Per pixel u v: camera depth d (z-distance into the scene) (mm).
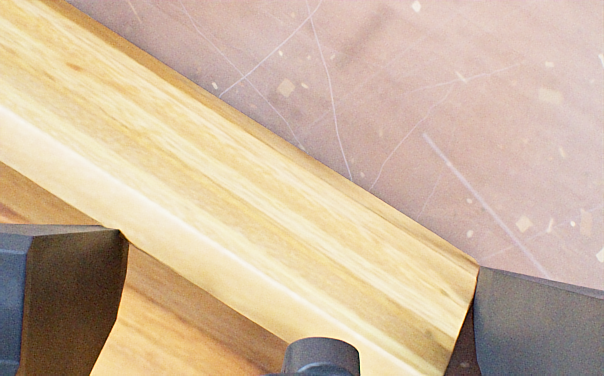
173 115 302
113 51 311
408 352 278
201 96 314
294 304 275
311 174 311
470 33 301
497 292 282
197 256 277
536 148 307
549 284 259
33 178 279
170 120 300
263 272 276
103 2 319
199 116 307
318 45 310
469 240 319
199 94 314
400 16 303
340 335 275
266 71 316
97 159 277
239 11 312
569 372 243
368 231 304
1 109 275
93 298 268
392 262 299
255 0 310
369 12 304
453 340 288
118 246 281
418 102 309
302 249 287
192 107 308
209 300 330
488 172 312
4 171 330
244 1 311
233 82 319
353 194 313
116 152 282
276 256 281
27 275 222
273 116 320
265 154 308
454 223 318
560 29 295
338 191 311
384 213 313
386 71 309
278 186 301
